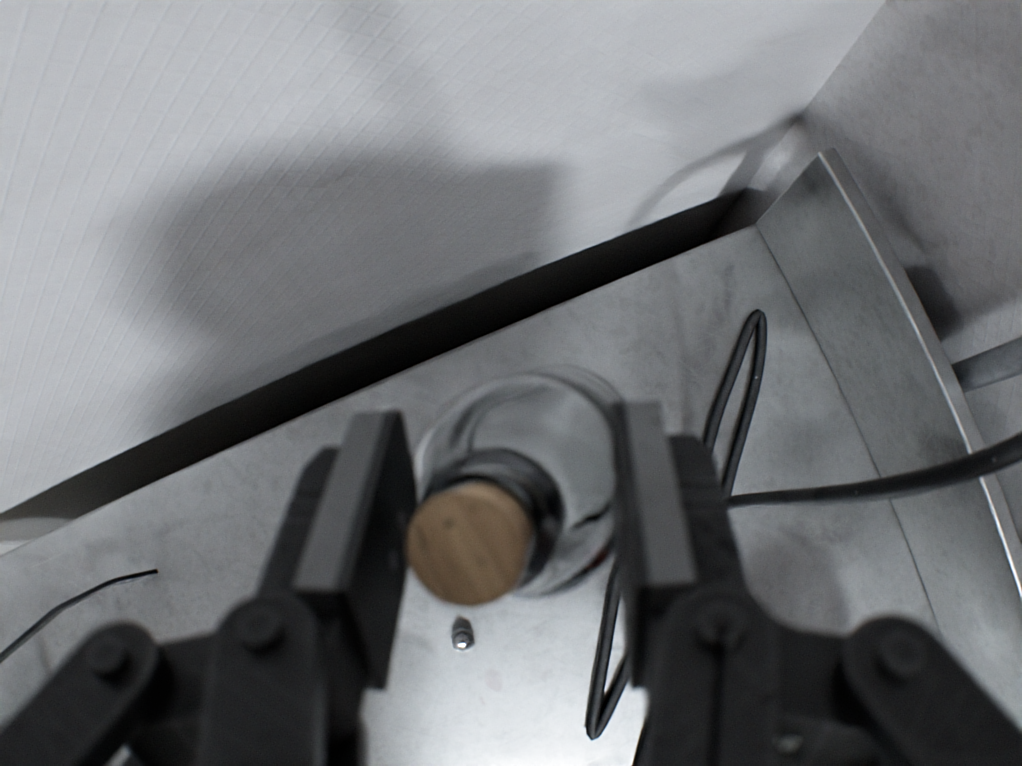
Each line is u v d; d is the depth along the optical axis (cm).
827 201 32.2
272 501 35.3
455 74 21.2
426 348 51.0
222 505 35.0
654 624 7.4
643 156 34.2
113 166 17.2
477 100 23.2
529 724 33.8
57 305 21.9
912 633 6.3
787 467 37.2
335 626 7.7
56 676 6.4
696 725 5.8
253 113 18.4
